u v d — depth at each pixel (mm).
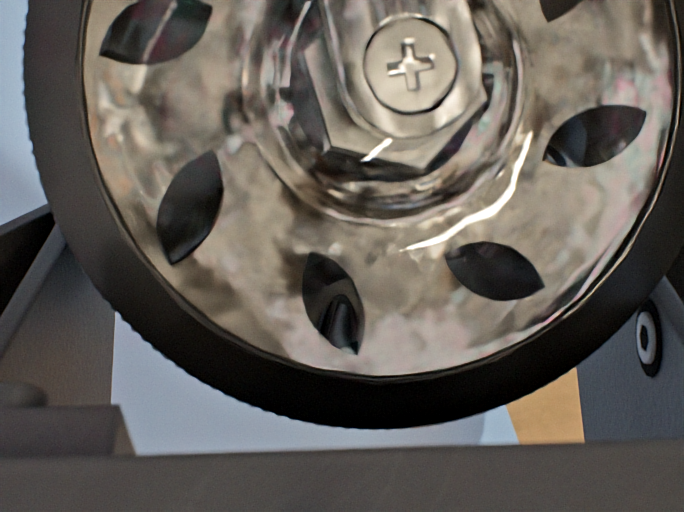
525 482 52
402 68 77
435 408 90
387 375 89
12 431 59
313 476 53
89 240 85
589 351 91
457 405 90
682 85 90
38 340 96
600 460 53
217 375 87
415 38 77
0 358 86
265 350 88
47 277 100
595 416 116
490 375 90
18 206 477
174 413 535
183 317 86
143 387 526
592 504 52
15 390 61
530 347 90
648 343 93
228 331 88
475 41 77
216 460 54
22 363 92
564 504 52
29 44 84
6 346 88
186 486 53
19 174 469
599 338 91
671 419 89
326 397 88
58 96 84
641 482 52
